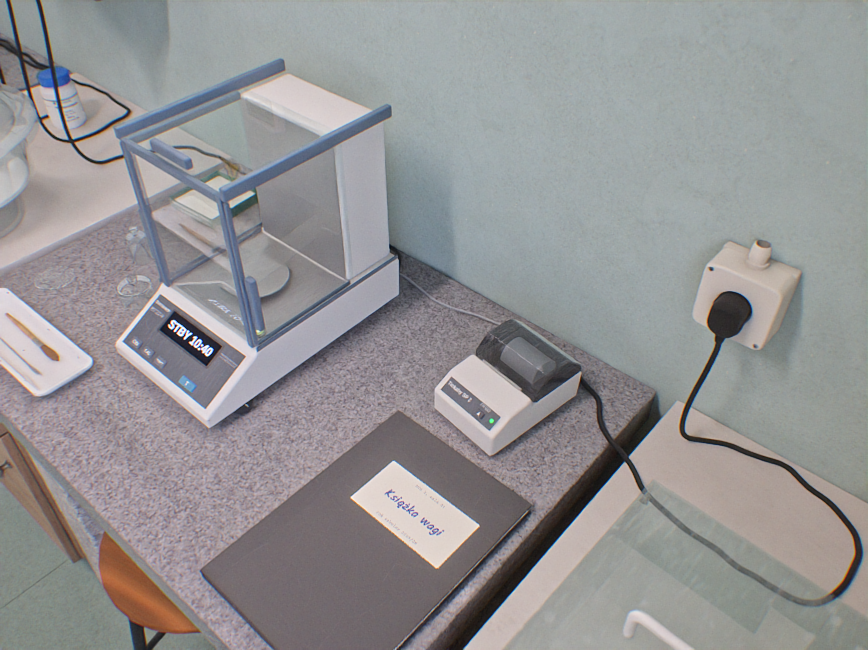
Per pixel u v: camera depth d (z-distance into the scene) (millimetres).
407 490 902
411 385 1047
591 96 880
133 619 1100
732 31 738
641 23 795
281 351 1009
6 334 1112
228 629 794
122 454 958
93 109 1625
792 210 790
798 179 769
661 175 872
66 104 1527
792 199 784
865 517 897
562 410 1015
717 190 835
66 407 1014
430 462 933
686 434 960
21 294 1182
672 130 834
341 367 1071
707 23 750
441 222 1173
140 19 1455
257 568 827
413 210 1204
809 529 885
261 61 1268
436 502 890
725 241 861
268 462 950
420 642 785
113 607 1655
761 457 953
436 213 1170
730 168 812
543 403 971
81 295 1181
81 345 1101
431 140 1095
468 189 1096
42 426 990
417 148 1123
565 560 854
